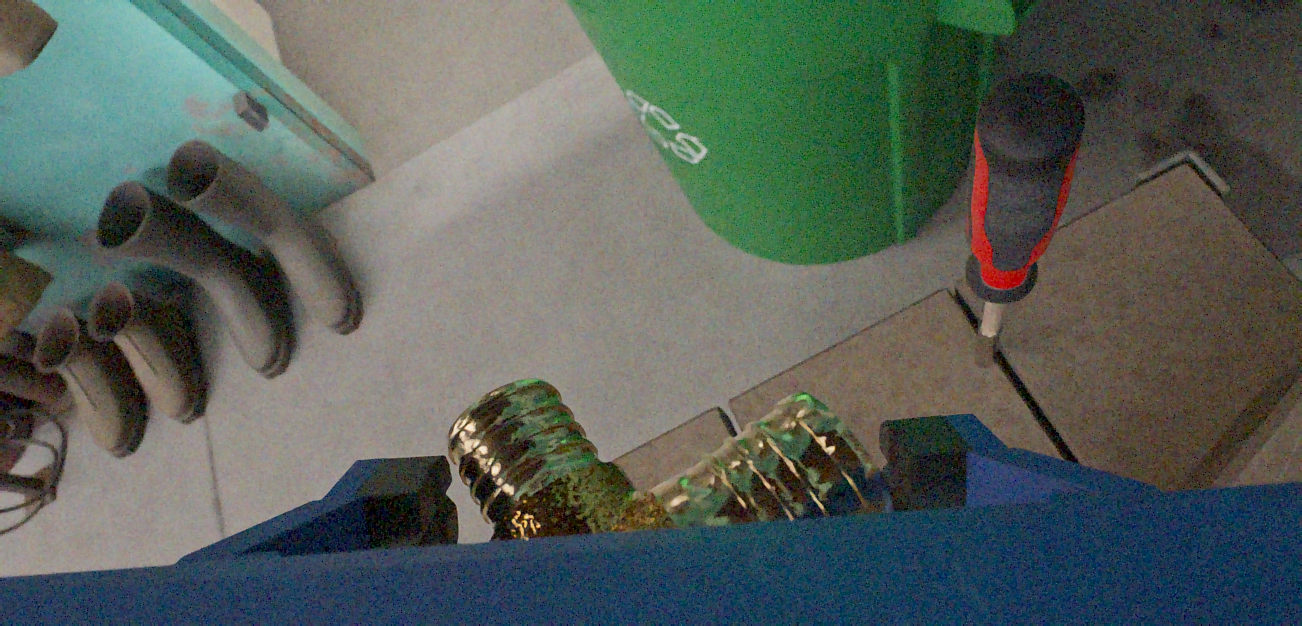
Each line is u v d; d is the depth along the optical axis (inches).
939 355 16.60
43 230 60.78
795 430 4.85
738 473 4.77
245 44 59.42
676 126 41.70
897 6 31.88
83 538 64.96
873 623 2.65
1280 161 48.42
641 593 2.92
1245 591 2.65
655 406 54.53
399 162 69.95
